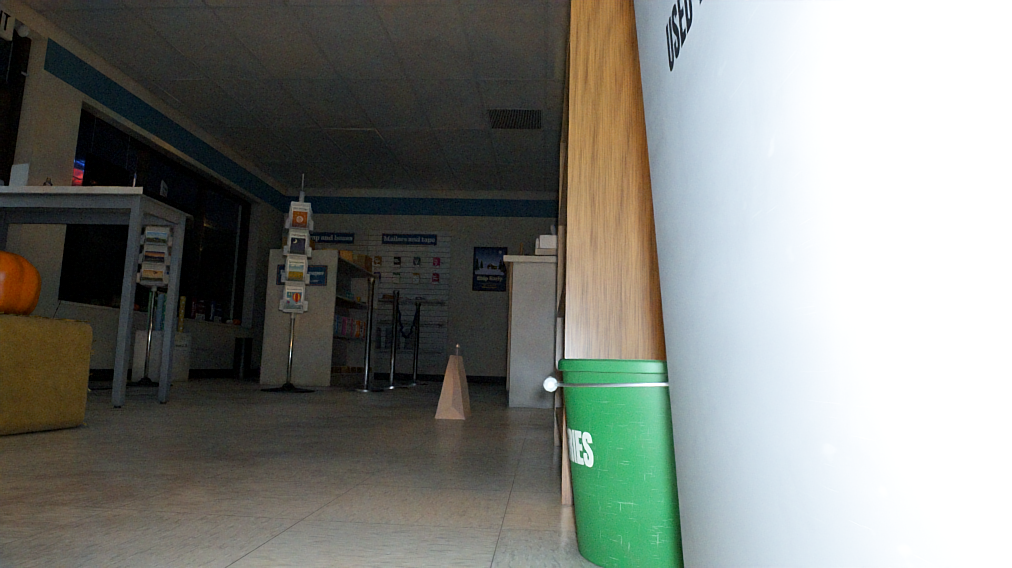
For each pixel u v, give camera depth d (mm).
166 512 997
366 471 1452
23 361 1823
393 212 9434
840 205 186
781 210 232
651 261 1212
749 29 255
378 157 8017
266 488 1218
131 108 5908
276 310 6235
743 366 286
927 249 145
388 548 853
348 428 2371
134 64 5604
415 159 8093
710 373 344
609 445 789
